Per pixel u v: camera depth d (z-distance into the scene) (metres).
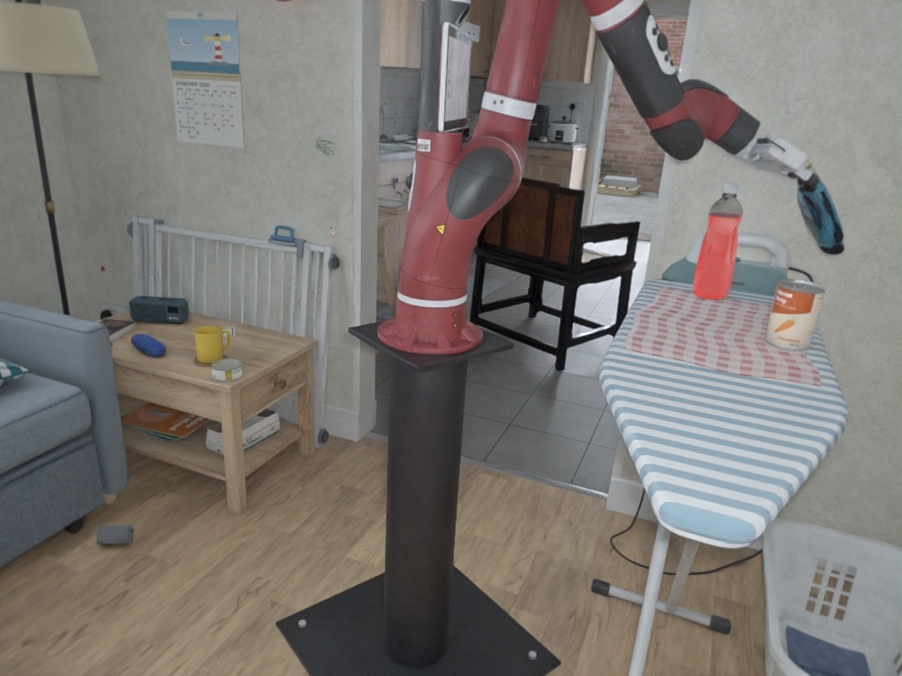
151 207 2.567
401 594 1.466
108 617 1.637
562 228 3.123
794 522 1.718
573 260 3.101
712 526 0.669
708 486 0.724
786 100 1.652
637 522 2.133
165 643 1.572
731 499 0.702
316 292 2.332
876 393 1.781
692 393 0.957
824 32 1.580
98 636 1.581
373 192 2.271
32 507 1.741
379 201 3.154
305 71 2.135
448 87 1.065
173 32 2.275
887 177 1.621
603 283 4.928
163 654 1.542
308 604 1.716
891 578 1.644
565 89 6.048
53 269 2.692
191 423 2.314
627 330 1.207
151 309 2.299
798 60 1.617
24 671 1.477
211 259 2.532
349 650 1.567
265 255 2.426
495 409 2.845
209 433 2.165
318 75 2.122
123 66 2.409
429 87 1.125
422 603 1.466
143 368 1.988
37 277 2.634
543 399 2.967
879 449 1.821
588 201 6.276
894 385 1.758
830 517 1.930
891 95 1.568
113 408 1.946
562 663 1.582
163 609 1.672
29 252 2.584
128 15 2.331
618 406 0.909
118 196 2.615
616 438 2.660
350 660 1.540
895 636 1.618
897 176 1.612
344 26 2.037
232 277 2.519
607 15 1.107
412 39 4.501
